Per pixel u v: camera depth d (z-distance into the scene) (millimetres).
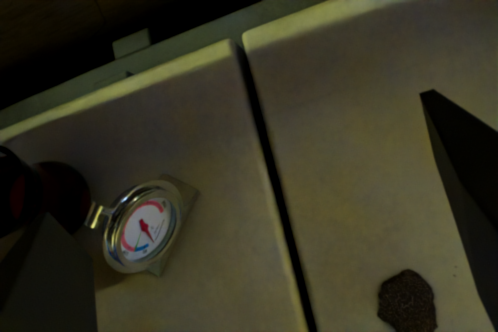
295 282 417
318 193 415
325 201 412
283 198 453
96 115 486
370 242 398
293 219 419
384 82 408
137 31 565
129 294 455
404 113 401
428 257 383
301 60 431
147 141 467
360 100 413
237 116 443
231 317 424
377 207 399
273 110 434
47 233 67
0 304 57
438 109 55
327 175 414
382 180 400
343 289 400
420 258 385
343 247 404
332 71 422
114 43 571
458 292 374
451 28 397
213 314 429
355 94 414
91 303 72
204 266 437
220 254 434
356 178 407
